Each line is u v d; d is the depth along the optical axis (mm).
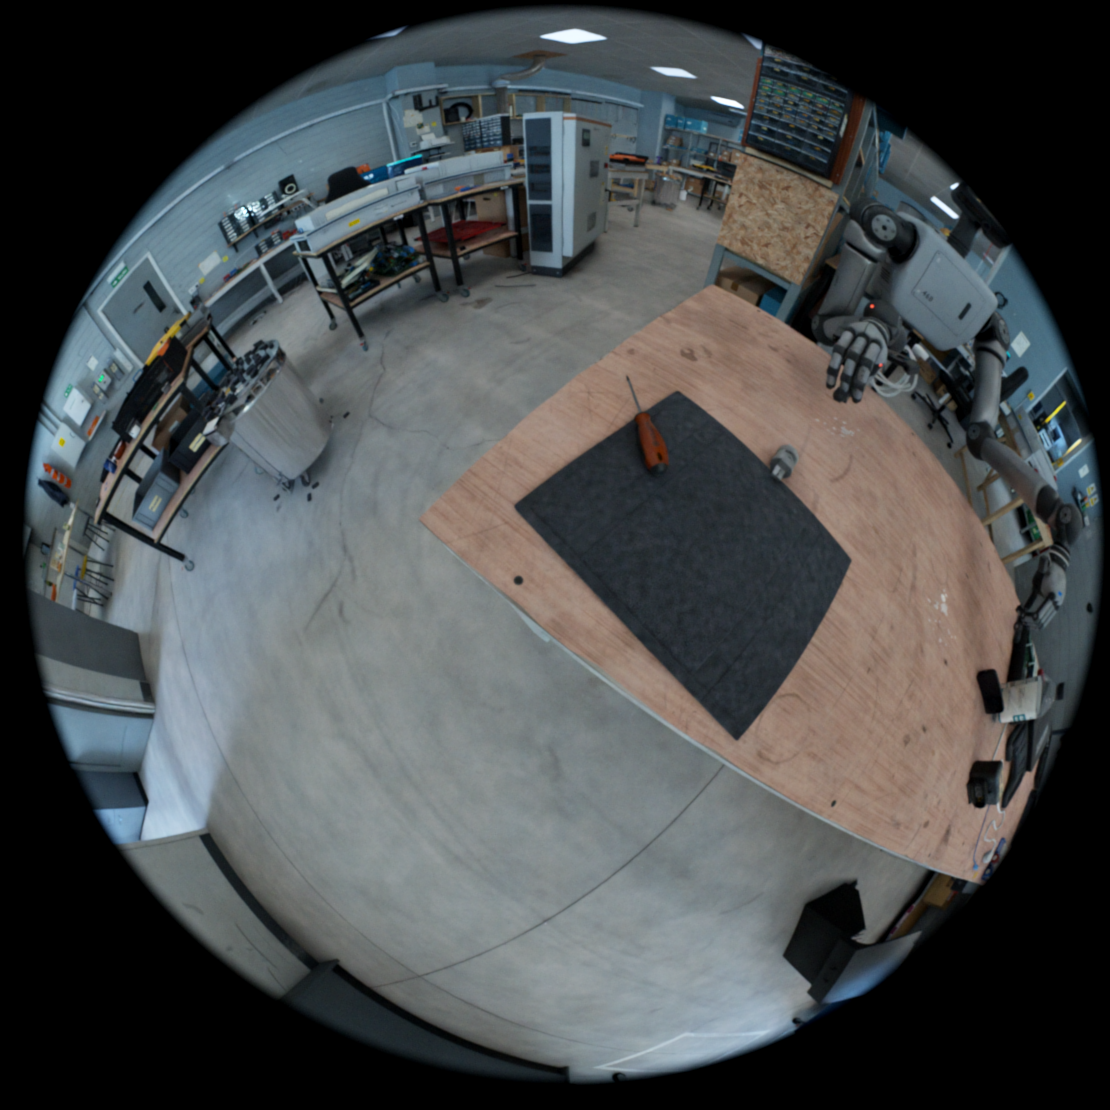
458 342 1614
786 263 992
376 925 547
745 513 308
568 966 526
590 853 778
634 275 1985
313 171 1313
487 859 759
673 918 630
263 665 965
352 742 894
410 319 1756
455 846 773
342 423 1410
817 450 351
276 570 1121
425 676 1002
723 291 506
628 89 1913
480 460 332
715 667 255
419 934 562
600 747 929
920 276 226
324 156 1205
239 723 848
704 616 272
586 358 1542
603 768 901
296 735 875
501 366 1519
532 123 770
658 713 246
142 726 586
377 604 1086
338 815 768
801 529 303
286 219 1672
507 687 999
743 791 841
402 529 1193
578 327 1655
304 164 1115
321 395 1510
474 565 292
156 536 792
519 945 582
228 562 1126
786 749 226
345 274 1452
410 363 1559
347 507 1230
